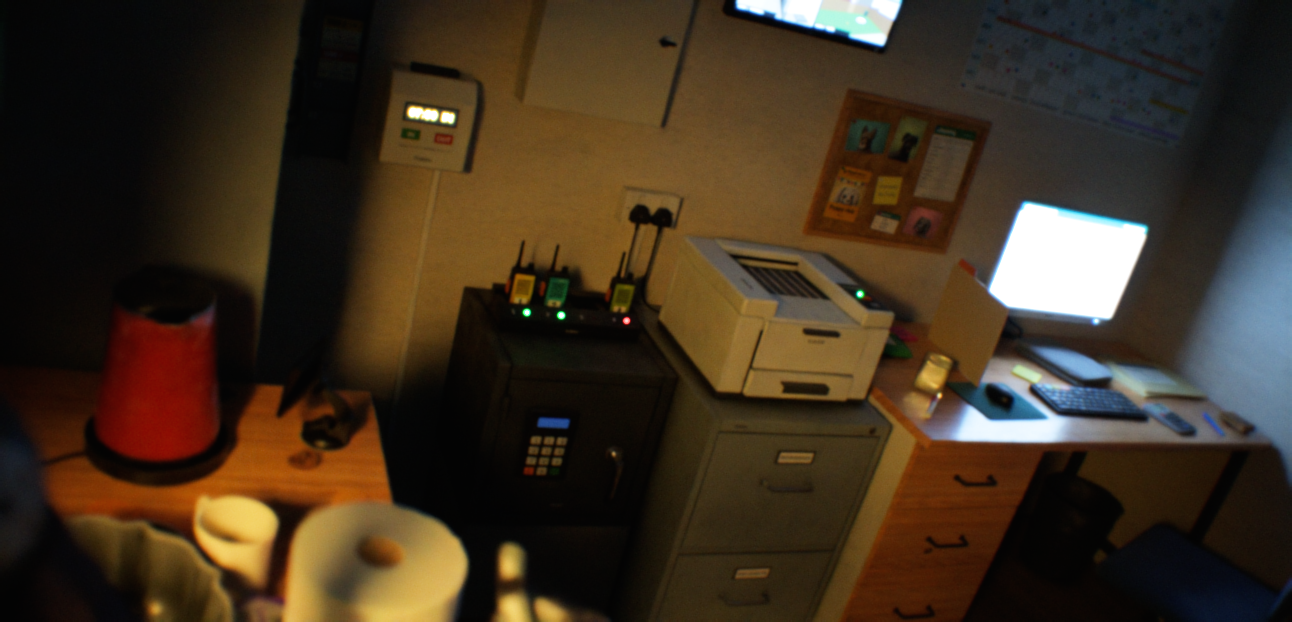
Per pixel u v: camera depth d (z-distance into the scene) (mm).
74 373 1273
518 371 2088
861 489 2324
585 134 2365
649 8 2181
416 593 731
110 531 895
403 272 2357
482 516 2217
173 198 1258
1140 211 3113
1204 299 3053
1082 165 2939
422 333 2442
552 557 2342
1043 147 2856
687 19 2221
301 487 1191
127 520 1031
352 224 2265
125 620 391
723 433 2105
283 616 889
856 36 2409
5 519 310
